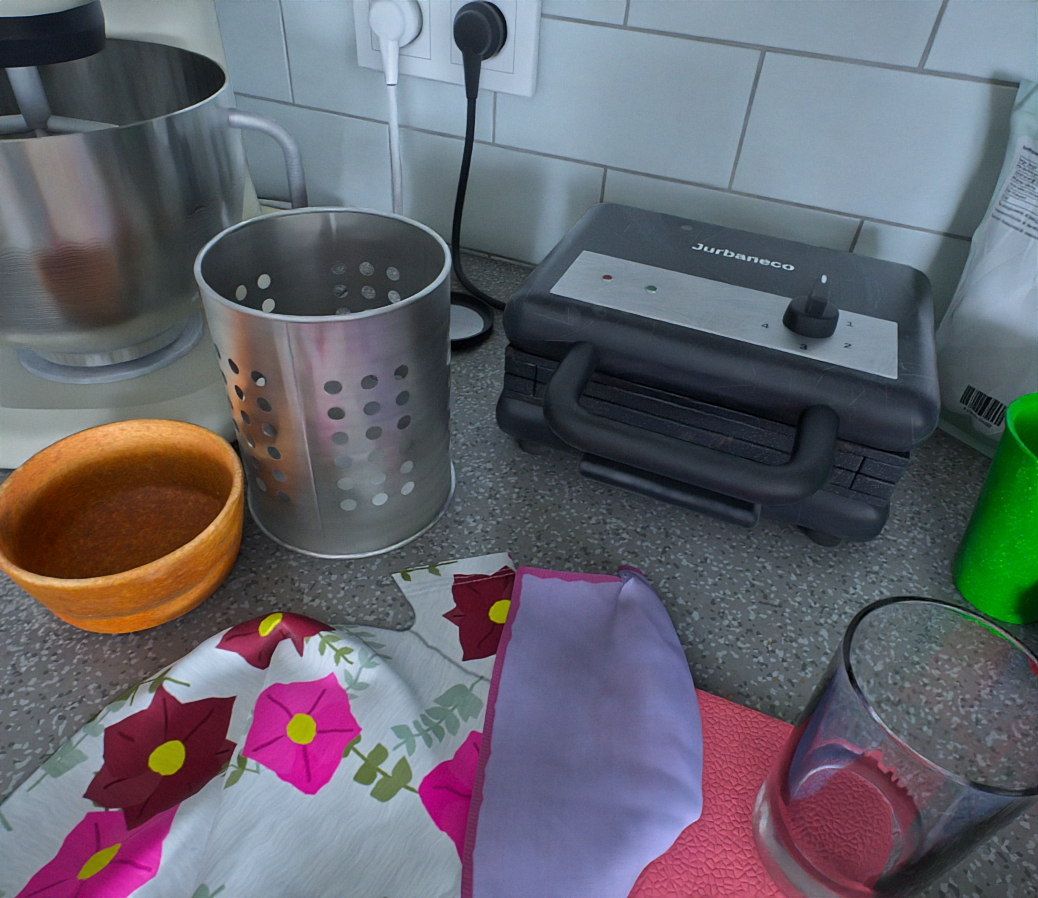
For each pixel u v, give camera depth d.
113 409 0.415
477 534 0.406
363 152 0.662
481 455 0.458
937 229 0.519
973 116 0.472
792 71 0.496
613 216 0.481
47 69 0.453
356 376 0.317
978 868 0.286
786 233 0.561
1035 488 0.327
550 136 0.587
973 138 0.479
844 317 0.391
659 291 0.401
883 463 0.365
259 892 0.251
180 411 0.422
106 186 0.335
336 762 0.291
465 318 0.580
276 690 0.304
